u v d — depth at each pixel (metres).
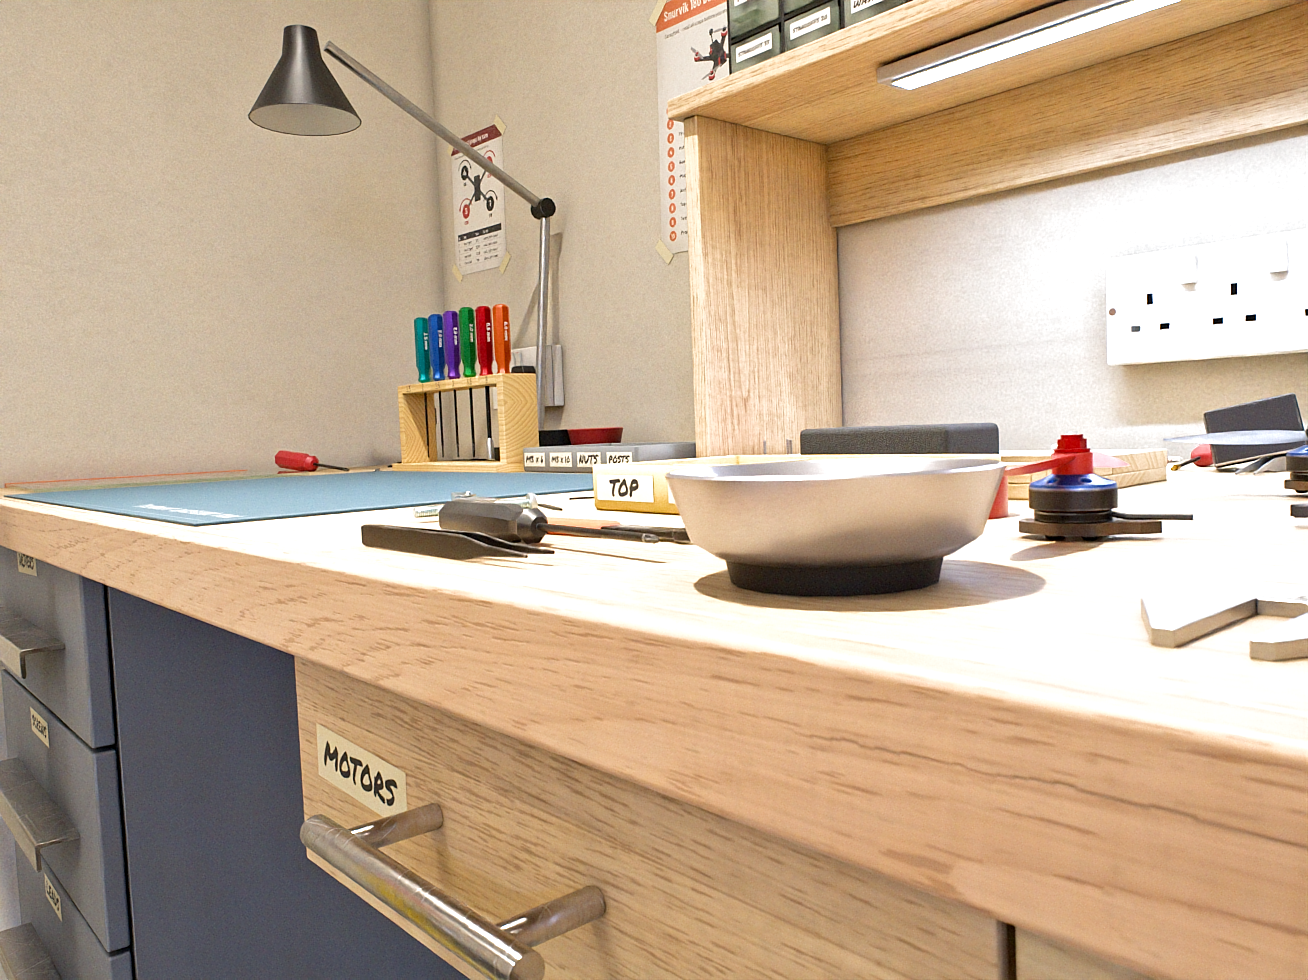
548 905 0.288
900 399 1.002
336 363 1.540
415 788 0.384
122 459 1.348
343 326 1.546
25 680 1.027
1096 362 0.851
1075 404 0.868
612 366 1.340
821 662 0.189
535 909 0.286
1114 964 0.181
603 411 1.361
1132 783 0.146
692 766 0.218
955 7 0.696
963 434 0.542
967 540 0.248
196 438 1.409
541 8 1.402
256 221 1.458
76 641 0.828
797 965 0.240
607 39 1.301
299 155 1.497
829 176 1.028
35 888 1.071
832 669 0.187
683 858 0.269
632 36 1.264
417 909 0.293
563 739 0.254
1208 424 0.632
